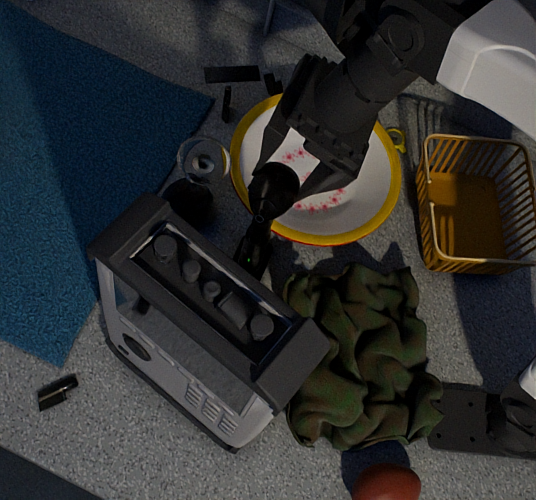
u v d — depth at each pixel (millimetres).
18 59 936
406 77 600
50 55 945
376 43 554
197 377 645
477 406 841
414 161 977
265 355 556
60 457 756
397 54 551
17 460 1587
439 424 825
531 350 892
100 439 770
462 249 929
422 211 910
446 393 841
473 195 965
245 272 568
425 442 825
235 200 909
